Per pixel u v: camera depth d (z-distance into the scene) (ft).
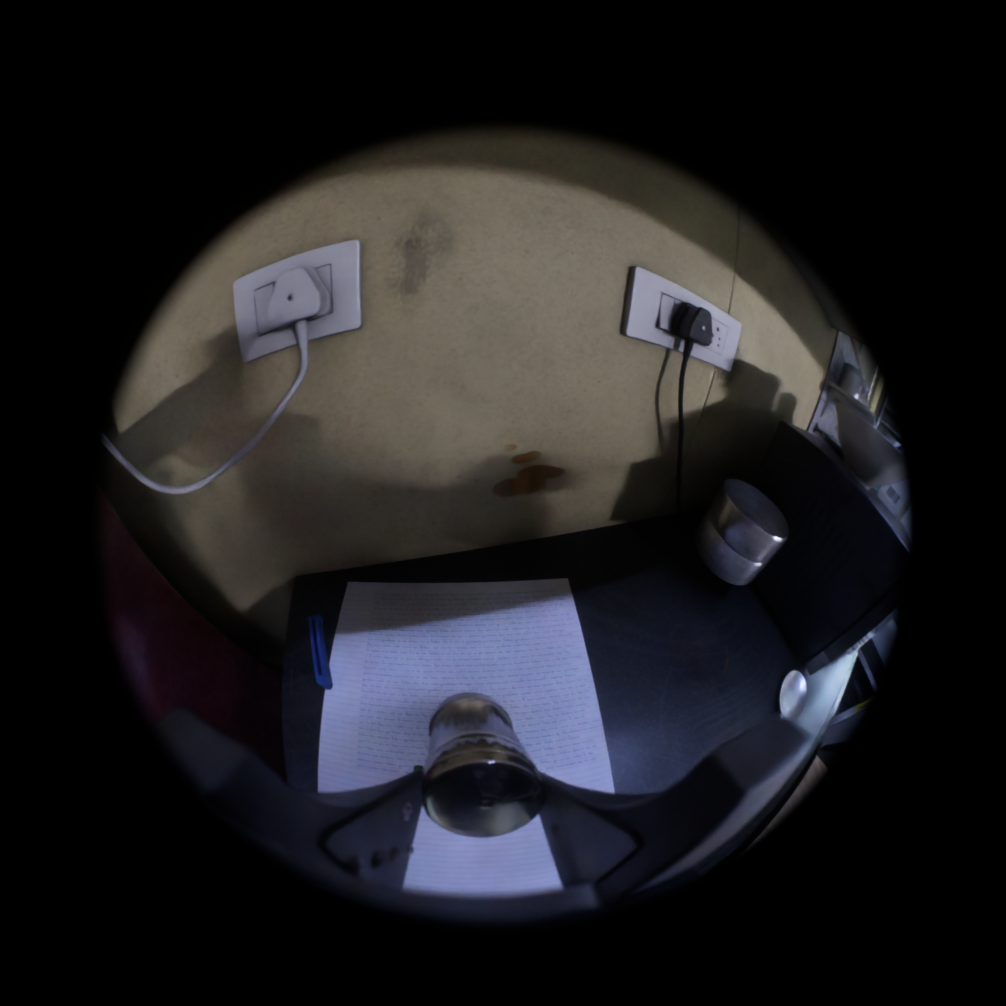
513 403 0.877
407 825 0.180
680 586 1.195
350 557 1.142
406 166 0.229
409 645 0.953
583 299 0.655
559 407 0.927
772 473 0.961
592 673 0.904
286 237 0.275
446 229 0.426
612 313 0.700
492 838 0.454
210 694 0.592
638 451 1.165
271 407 0.619
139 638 0.302
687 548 1.388
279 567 1.051
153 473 0.483
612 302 0.670
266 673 1.112
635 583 1.209
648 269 0.576
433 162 0.236
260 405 0.597
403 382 0.730
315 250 0.338
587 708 0.804
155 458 0.460
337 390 0.675
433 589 1.144
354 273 0.434
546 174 0.308
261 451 0.695
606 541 1.400
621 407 0.981
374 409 0.759
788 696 0.654
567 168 0.286
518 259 0.534
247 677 0.921
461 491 1.073
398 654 0.921
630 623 1.057
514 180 0.324
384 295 0.528
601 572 1.253
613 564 1.290
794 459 0.807
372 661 0.886
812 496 0.735
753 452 1.440
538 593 1.159
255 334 0.428
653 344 0.802
